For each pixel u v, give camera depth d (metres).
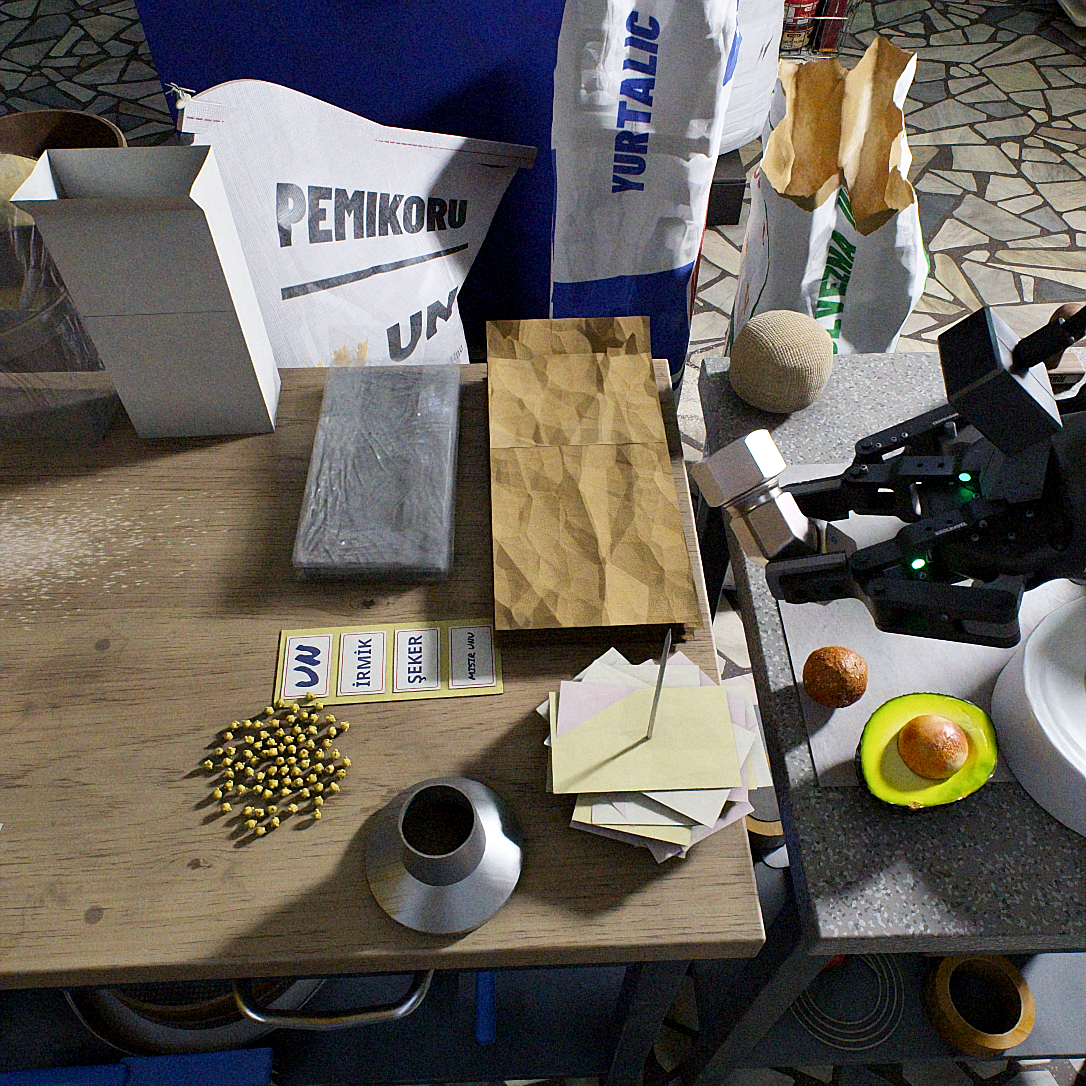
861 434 0.810
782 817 0.638
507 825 0.593
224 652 0.682
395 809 0.598
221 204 0.689
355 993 1.144
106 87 2.732
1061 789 0.590
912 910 0.577
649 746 0.602
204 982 0.704
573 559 0.700
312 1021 0.631
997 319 0.385
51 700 0.660
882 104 1.318
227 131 1.120
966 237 2.325
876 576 0.433
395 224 1.382
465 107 1.672
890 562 0.430
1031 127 2.613
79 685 0.666
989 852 0.598
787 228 1.117
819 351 0.777
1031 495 0.415
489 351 0.826
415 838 0.602
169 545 0.739
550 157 1.751
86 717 0.652
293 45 1.580
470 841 0.544
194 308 0.705
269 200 1.198
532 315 2.034
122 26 2.944
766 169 1.155
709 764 0.594
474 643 0.685
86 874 0.589
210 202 0.671
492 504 0.728
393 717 0.652
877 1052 1.091
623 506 0.730
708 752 0.599
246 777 0.626
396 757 0.634
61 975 0.562
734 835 0.603
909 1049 1.093
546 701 0.638
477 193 1.539
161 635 0.691
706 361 0.863
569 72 1.259
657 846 0.575
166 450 0.798
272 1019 0.632
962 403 0.373
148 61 2.822
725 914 0.575
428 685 0.664
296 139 1.203
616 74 1.267
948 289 2.210
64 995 1.144
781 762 0.636
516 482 0.742
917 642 0.687
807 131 1.350
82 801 0.617
